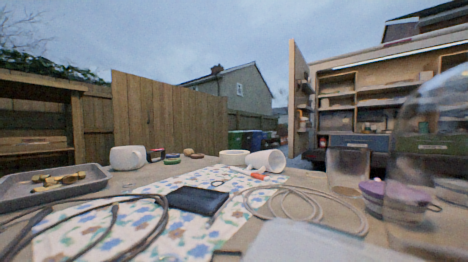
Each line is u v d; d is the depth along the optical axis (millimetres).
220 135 2598
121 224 195
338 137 2079
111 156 437
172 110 1840
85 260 142
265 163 390
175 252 150
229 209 229
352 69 2205
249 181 349
